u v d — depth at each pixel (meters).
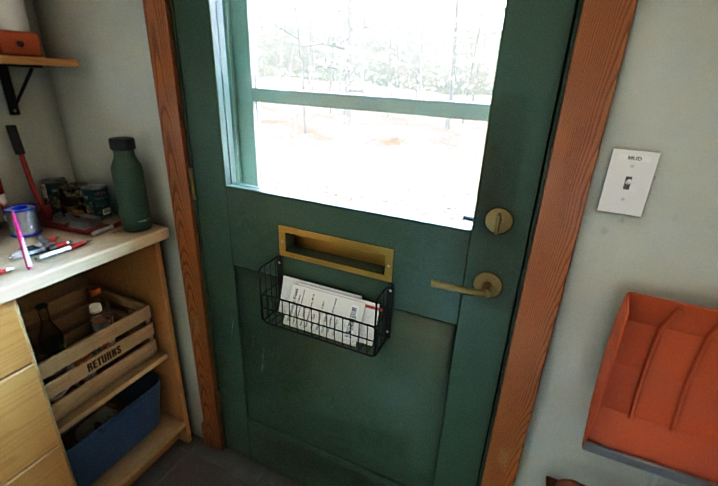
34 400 0.942
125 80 1.091
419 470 1.134
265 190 1.042
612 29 0.621
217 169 1.062
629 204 0.698
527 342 0.848
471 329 0.911
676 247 0.696
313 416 1.243
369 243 0.946
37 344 1.305
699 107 0.623
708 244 0.676
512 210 0.788
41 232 1.096
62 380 1.075
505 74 0.716
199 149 1.064
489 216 0.804
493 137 0.758
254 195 1.040
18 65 1.047
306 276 1.058
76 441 1.333
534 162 0.744
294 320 1.030
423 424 1.072
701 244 0.680
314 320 1.013
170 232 1.220
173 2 0.947
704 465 0.731
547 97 0.701
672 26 0.604
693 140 0.639
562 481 0.883
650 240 0.709
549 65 0.684
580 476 0.921
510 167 0.763
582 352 0.824
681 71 0.617
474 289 0.819
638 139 0.668
